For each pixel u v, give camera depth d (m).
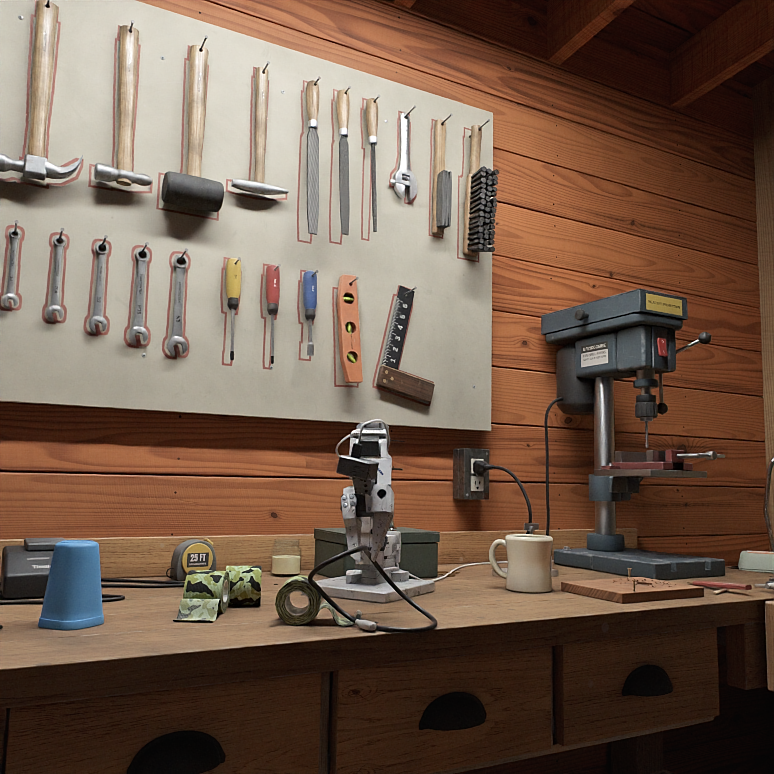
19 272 1.278
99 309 1.324
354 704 0.905
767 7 1.942
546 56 1.977
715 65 2.071
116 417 1.365
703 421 2.142
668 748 1.954
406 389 1.611
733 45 2.024
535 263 1.895
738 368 2.241
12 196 1.285
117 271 1.358
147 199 1.397
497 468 1.614
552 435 1.864
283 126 1.547
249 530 1.466
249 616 0.988
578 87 2.024
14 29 1.312
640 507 1.988
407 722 0.937
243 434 1.478
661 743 1.800
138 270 1.368
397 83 1.696
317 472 1.547
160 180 1.412
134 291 1.369
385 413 1.600
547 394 1.868
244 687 0.842
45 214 1.308
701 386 2.152
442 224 1.666
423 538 1.415
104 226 1.354
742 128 2.363
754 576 1.550
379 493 1.007
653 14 2.059
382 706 0.922
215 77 1.485
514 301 1.844
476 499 1.676
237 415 1.442
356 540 0.982
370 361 1.594
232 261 1.441
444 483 1.696
